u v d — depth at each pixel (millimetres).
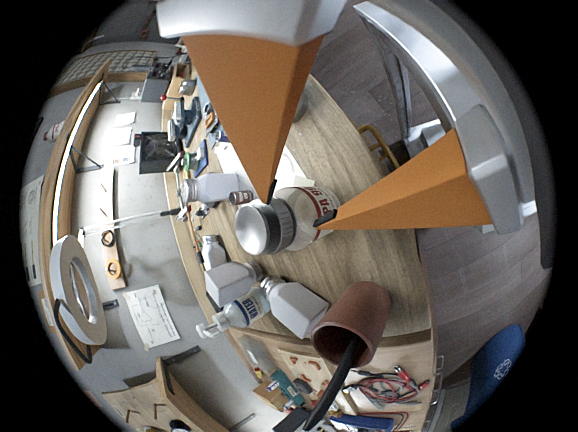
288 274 248
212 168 355
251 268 271
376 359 164
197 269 511
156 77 358
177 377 283
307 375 249
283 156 219
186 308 443
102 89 272
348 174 169
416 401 98
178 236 507
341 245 186
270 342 326
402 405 117
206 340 431
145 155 387
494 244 390
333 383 89
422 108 573
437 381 489
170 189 542
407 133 537
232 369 425
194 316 449
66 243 65
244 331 413
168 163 443
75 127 147
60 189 131
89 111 227
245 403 357
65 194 166
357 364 104
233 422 266
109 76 302
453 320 546
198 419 135
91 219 285
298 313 180
